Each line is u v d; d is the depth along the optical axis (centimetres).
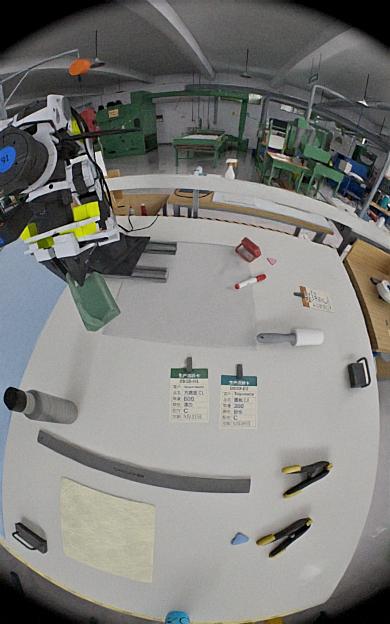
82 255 21.6
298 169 252.2
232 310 59.7
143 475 34.1
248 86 358.2
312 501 28.8
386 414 106.9
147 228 83.3
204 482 33.9
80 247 20.6
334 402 44.1
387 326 64.6
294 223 111.8
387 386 121.5
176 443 39.5
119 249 62.6
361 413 41.2
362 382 43.8
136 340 53.5
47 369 46.5
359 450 34.9
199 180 90.5
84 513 25.3
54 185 15.2
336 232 258.1
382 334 62.2
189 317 57.9
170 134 626.1
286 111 426.3
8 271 70.4
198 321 57.2
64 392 43.6
